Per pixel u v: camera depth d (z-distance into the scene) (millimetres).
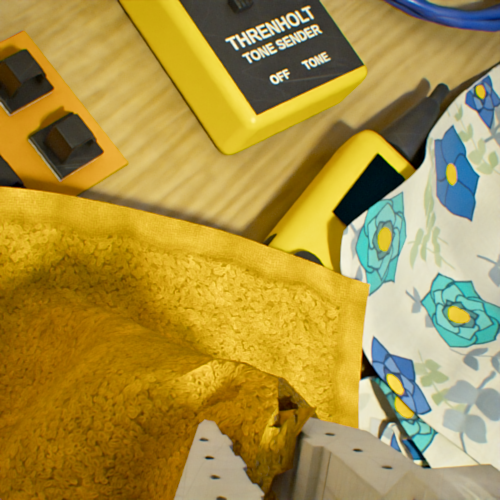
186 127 439
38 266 370
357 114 481
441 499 202
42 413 283
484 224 488
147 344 296
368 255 420
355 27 500
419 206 447
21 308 362
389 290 436
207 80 426
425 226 458
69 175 407
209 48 424
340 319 400
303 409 256
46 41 425
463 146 494
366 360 437
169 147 432
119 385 272
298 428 253
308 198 426
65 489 274
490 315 463
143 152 426
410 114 470
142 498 279
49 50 424
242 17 436
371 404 430
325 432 256
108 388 273
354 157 440
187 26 425
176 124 438
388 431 424
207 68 424
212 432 250
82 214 377
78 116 400
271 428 246
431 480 209
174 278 384
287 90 432
